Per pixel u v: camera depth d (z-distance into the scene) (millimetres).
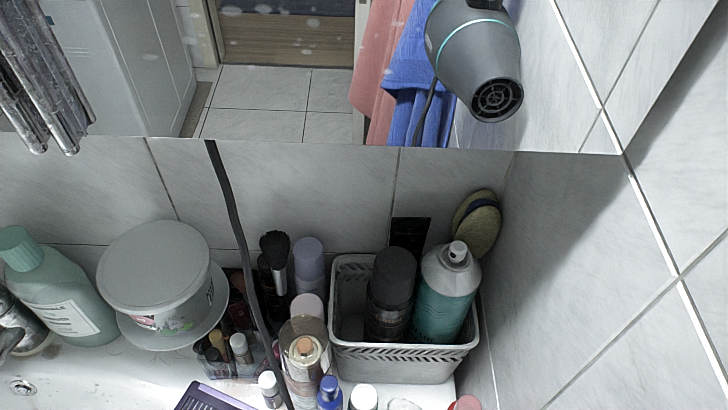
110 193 544
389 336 561
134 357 674
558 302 377
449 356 572
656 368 253
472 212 511
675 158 244
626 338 282
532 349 427
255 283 635
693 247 229
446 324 530
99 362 668
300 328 545
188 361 674
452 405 533
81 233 604
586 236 335
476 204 513
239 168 509
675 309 240
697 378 223
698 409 222
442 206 554
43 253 557
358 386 564
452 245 469
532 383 424
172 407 643
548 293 396
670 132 249
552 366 384
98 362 668
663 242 254
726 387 207
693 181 231
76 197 550
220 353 613
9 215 578
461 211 536
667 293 248
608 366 301
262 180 524
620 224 293
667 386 244
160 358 674
